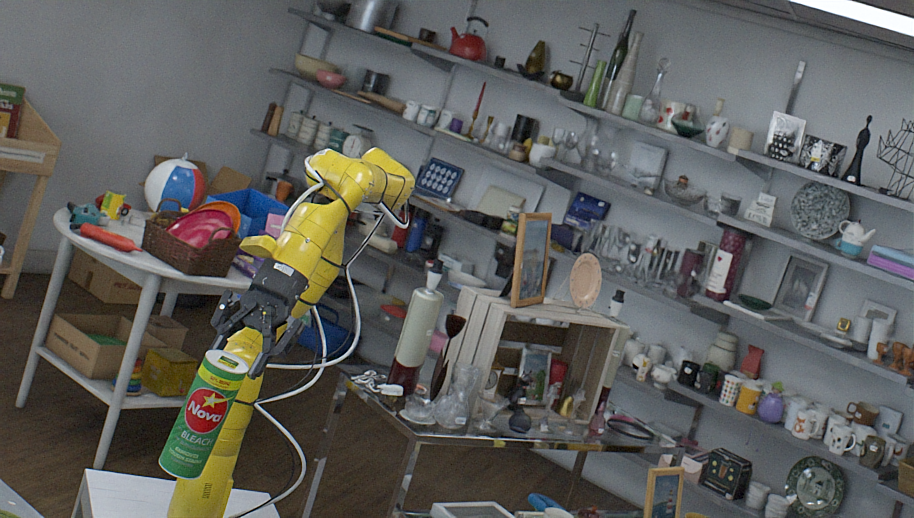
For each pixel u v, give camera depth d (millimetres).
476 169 6570
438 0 6963
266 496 2422
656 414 5726
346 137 6935
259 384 2208
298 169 7247
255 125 7280
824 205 5409
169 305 5015
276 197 6903
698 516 3672
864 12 4561
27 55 6032
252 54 7160
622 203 6066
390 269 6709
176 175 4877
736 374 5440
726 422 5540
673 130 5805
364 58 7161
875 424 5148
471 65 6265
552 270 6173
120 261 4235
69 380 4984
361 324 6750
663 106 5840
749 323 5588
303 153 6743
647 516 3672
